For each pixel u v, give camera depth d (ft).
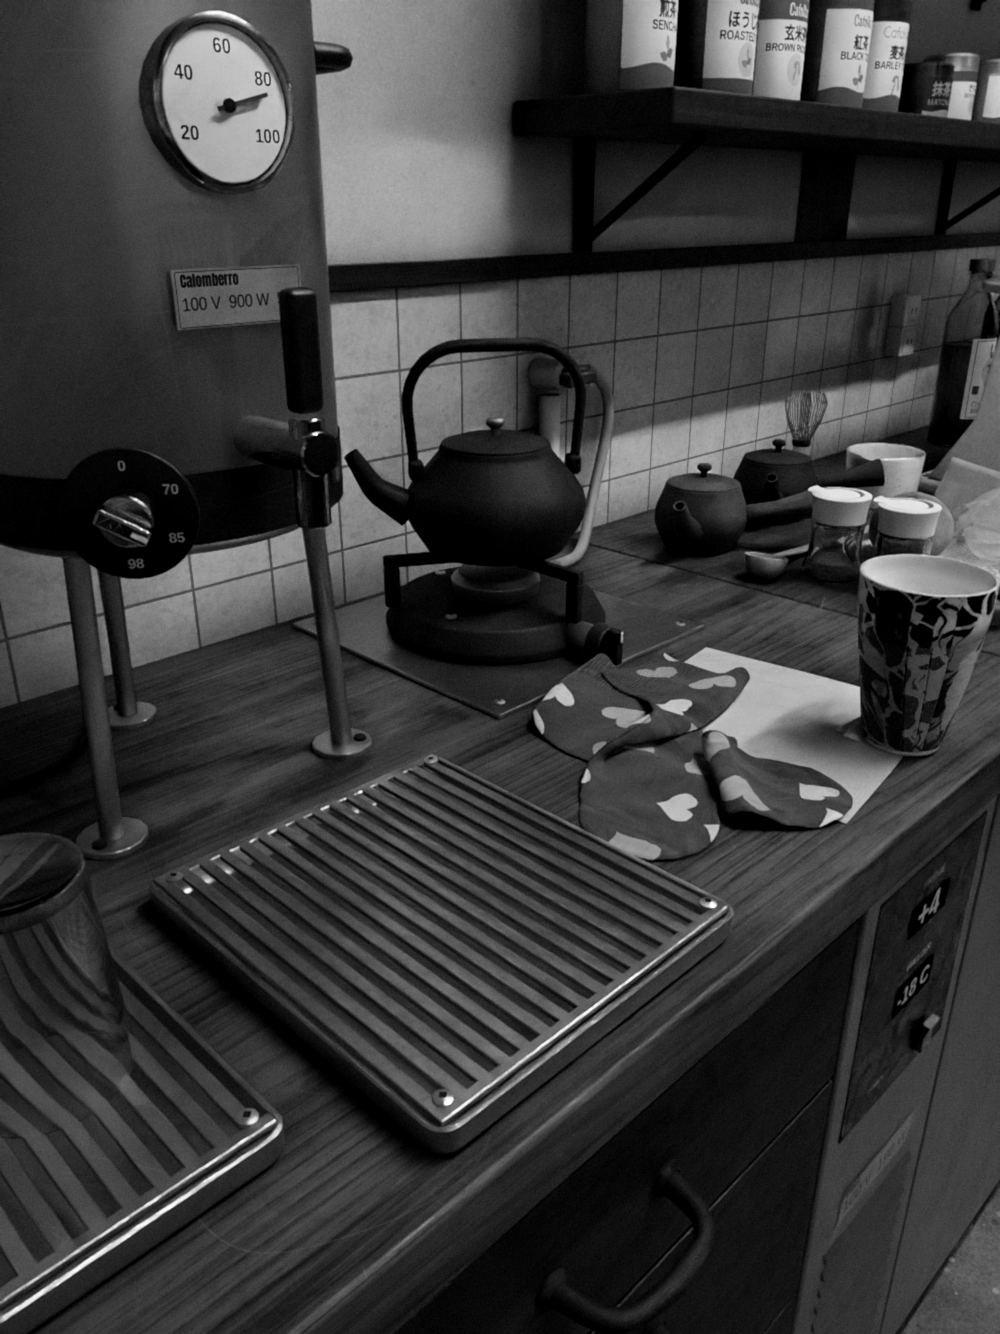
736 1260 2.237
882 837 1.995
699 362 4.087
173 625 2.789
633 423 3.909
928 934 2.529
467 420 3.318
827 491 3.289
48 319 1.573
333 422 1.950
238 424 1.713
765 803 2.074
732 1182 2.105
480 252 3.206
